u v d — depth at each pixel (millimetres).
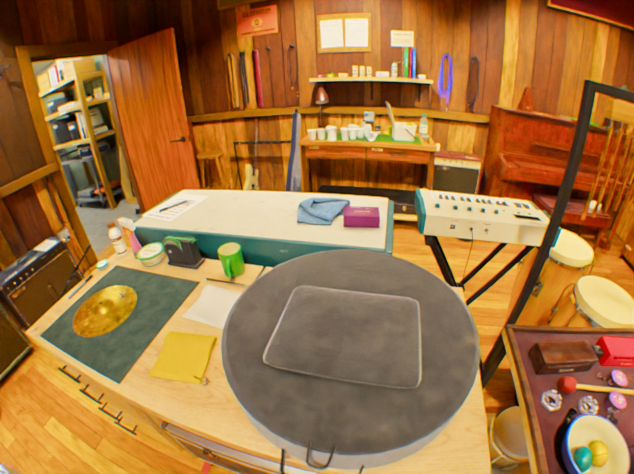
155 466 969
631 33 1445
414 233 2646
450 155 2466
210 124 3192
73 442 981
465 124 2533
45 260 1619
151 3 2390
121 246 1058
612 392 403
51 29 1450
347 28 2302
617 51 1602
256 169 3165
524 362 557
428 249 2405
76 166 4142
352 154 2403
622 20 1397
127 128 2523
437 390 434
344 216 997
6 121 1339
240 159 3365
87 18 1734
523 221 891
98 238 2886
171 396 559
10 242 1524
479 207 994
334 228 1021
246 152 3296
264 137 3143
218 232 1037
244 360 512
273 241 964
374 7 2142
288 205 1210
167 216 1190
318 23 2327
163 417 524
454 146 2685
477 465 399
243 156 3334
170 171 2711
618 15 1390
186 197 1370
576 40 1720
